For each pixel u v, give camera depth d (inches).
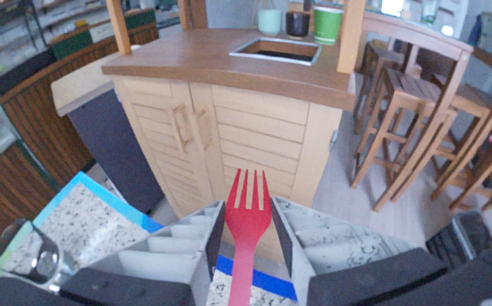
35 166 38.24
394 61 43.31
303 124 13.35
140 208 40.83
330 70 12.14
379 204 40.05
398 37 20.04
